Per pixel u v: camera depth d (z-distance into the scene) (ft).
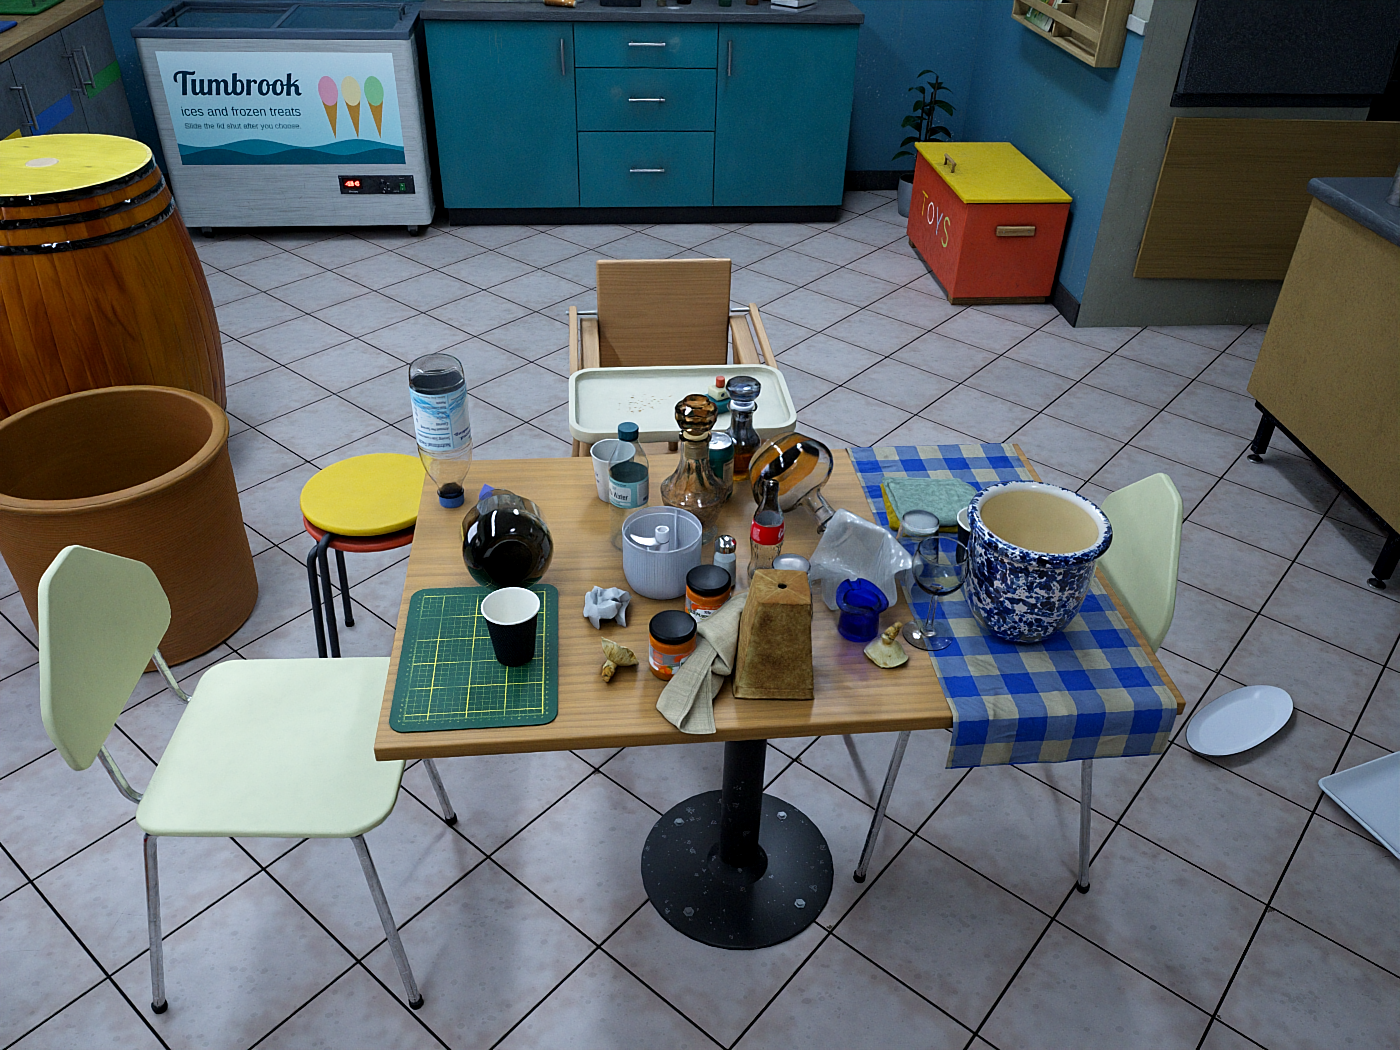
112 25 15.787
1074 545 5.304
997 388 12.676
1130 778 7.853
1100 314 14.029
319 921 6.721
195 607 8.366
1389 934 6.858
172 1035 6.102
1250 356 13.560
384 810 5.566
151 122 16.582
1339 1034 6.304
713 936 6.677
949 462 6.651
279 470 10.827
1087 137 13.564
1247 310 14.222
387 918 5.894
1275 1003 6.452
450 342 13.243
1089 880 7.125
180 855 7.082
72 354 9.077
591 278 14.960
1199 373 13.145
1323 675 8.808
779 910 6.834
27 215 8.555
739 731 4.807
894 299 14.673
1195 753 8.077
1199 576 9.839
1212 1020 6.358
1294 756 8.074
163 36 14.000
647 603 5.476
